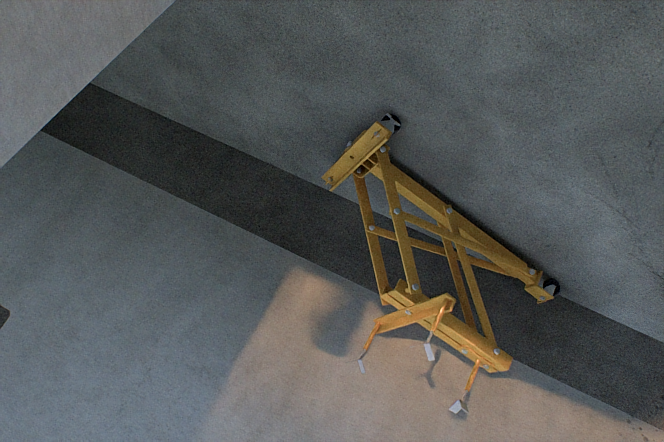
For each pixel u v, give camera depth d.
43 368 2.100
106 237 2.394
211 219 2.465
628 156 1.654
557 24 1.441
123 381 2.092
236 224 2.459
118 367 2.118
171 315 2.233
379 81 1.894
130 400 2.059
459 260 2.229
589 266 2.128
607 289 2.184
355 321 2.260
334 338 2.220
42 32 0.560
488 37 1.567
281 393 2.101
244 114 2.415
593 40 1.428
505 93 1.689
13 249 2.342
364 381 2.139
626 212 1.829
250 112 2.383
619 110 1.550
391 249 2.435
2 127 0.566
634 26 1.351
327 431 2.040
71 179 2.533
